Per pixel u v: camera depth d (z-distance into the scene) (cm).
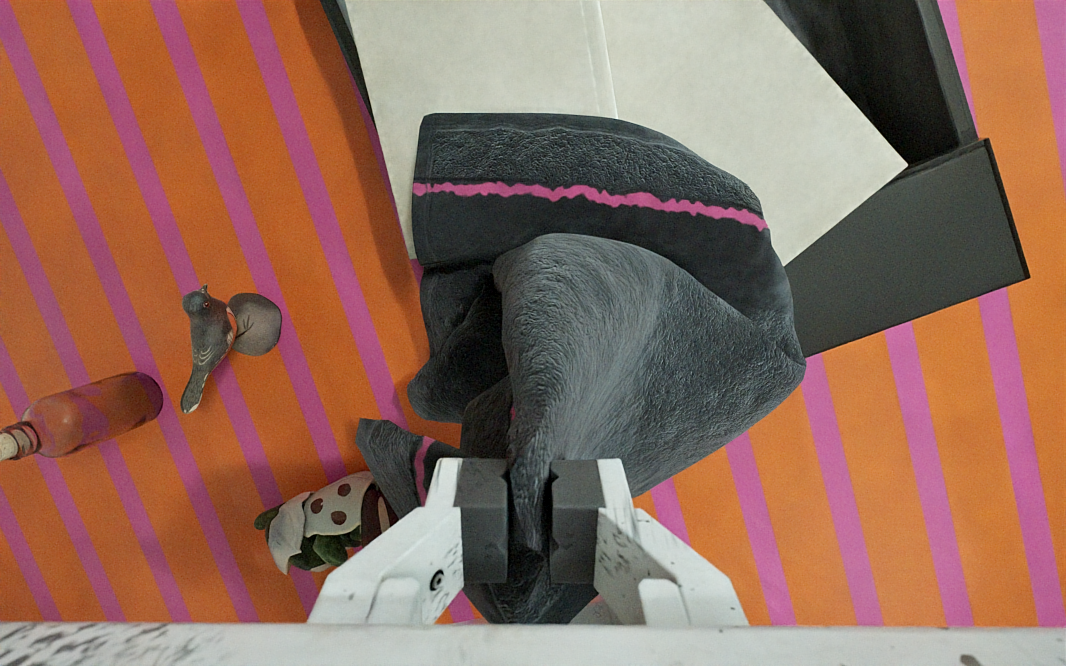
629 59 23.5
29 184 37.1
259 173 35.4
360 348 36.7
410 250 25.4
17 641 6.0
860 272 25.4
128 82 35.3
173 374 38.5
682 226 22.1
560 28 22.0
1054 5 29.5
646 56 23.4
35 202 37.3
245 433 38.7
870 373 33.7
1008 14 29.8
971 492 34.3
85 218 37.2
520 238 23.6
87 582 42.2
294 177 35.2
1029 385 32.9
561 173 21.9
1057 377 32.6
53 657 5.8
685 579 7.8
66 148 36.4
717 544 36.6
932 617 35.9
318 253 35.9
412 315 36.0
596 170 21.8
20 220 37.7
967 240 24.7
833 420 34.4
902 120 28.1
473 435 21.9
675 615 7.3
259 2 33.6
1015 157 30.9
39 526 41.8
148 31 34.6
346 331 36.6
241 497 39.6
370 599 7.5
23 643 6.0
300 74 34.1
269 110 34.7
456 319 27.8
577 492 9.9
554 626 6.4
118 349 38.6
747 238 21.7
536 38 22.2
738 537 36.3
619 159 21.8
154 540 41.0
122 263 37.4
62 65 35.5
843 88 30.4
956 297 25.1
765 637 6.2
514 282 15.8
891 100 28.3
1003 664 5.8
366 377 37.1
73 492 41.0
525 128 22.4
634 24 23.2
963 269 24.9
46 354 39.2
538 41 22.2
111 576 41.9
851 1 28.3
